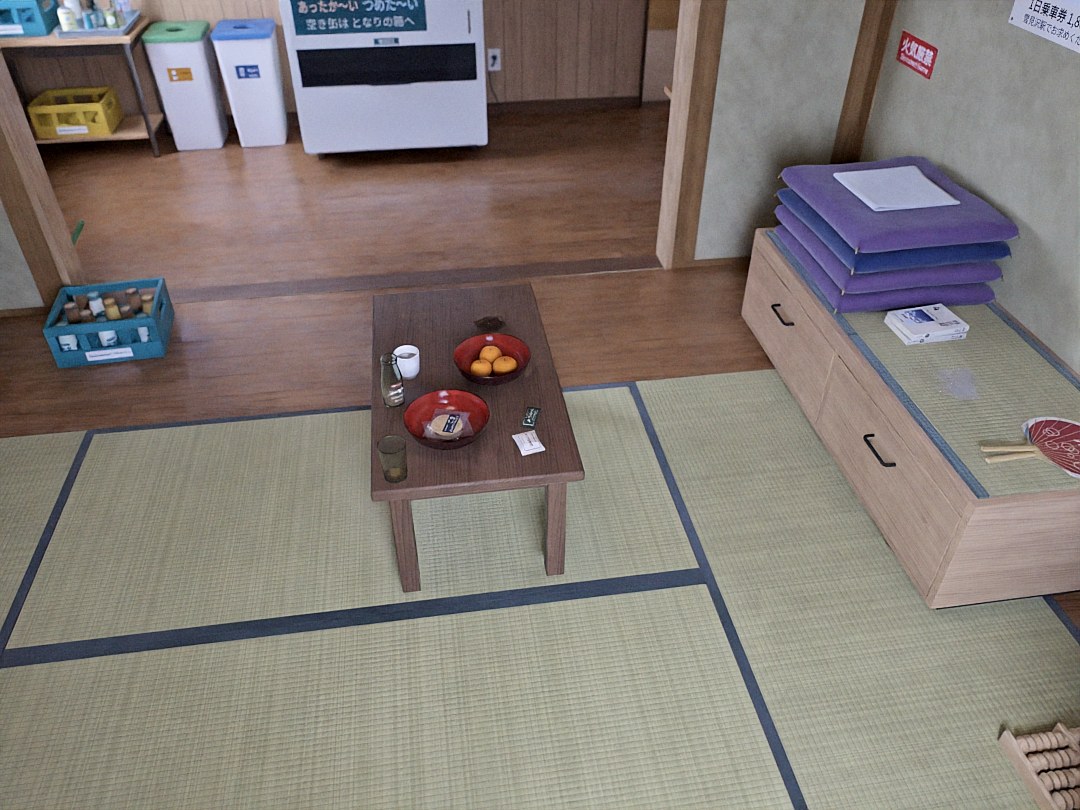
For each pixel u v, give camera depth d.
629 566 2.266
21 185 2.960
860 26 3.068
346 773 1.805
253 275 3.514
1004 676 2.000
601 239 3.783
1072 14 2.190
